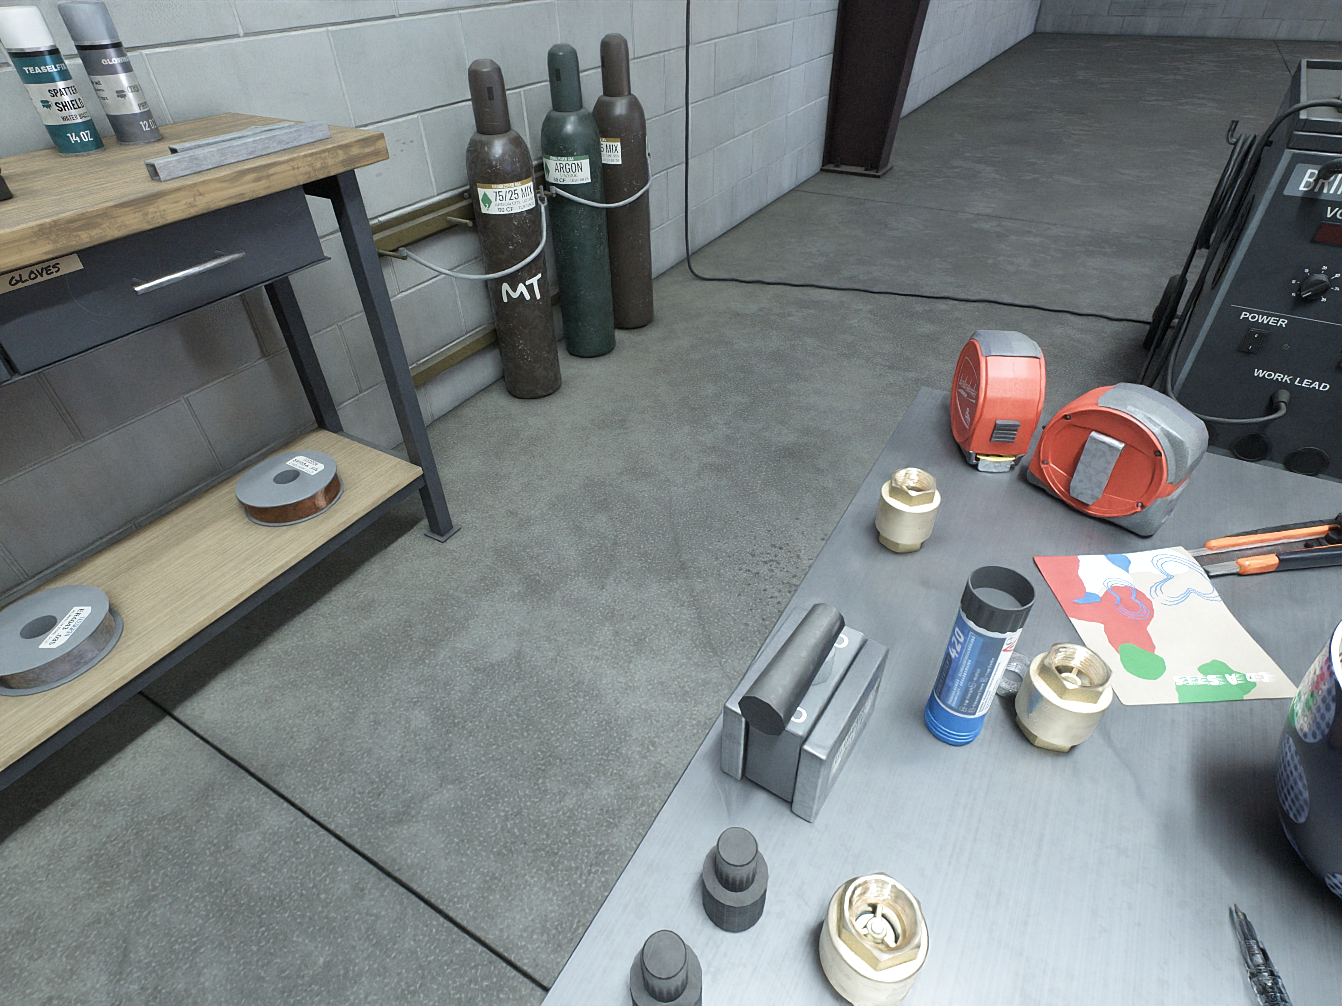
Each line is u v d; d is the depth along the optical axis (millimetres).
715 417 2184
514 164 1871
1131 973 263
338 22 1584
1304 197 1319
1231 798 315
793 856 299
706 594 1603
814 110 4006
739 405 2236
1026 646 383
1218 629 388
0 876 1150
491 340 2250
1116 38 8875
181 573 1374
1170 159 4392
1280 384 1489
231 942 1066
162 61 1326
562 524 1804
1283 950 268
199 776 1280
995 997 258
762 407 2224
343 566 1701
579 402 2272
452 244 2051
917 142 4877
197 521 1497
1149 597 408
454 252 2066
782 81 3555
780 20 3346
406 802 1233
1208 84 6317
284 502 1451
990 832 305
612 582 1639
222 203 1063
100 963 1048
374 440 2020
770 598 1589
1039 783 322
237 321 1588
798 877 293
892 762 332
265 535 1457
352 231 1307
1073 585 417
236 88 1447
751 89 3304
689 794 322
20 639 1179
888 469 510
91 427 1404
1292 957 266
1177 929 274
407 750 1312
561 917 1083
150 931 1081
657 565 1680
